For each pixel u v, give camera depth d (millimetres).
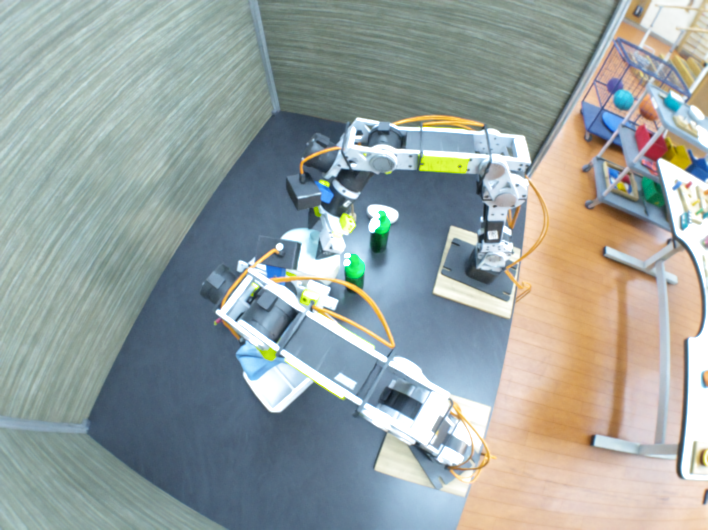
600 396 1447
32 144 417
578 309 1676
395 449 688
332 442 708
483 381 764
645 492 1169
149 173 739
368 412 339
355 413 339
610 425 1370
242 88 971
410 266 909
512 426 1417
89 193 583
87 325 668
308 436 715
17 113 365
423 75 885
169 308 858
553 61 681
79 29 405
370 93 1015
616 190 1847
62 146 481
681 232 1043
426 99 957
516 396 1482
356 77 976
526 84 774
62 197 519
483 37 711
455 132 513
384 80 950
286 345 383
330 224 609
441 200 1010
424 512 629
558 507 1211
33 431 508
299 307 403
